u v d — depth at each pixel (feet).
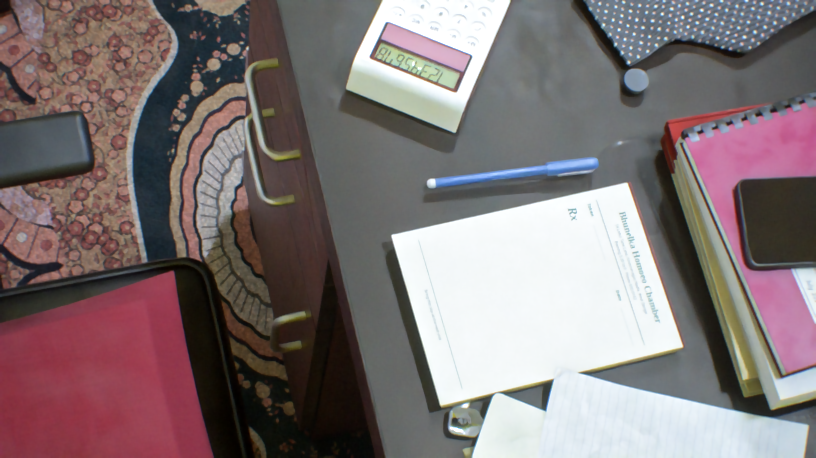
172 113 7.759
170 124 7.739
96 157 7.651
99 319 5.596
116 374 5.489
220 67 7.860
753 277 4.784
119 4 7.923
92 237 7.519
